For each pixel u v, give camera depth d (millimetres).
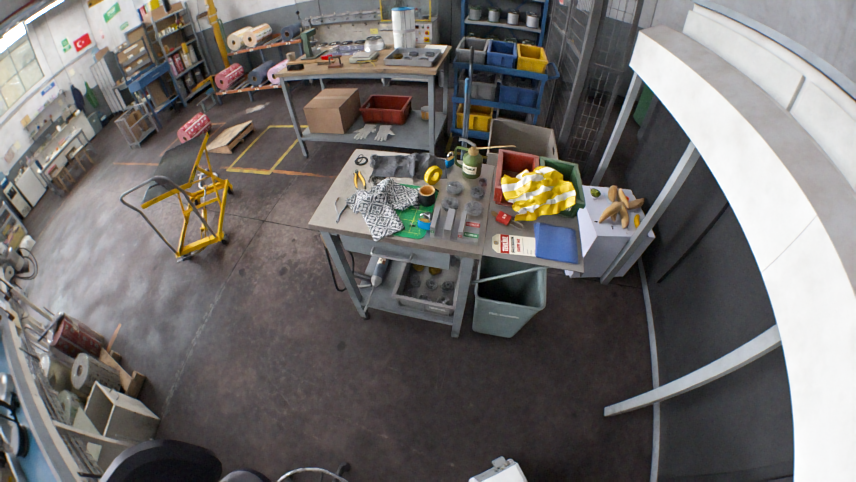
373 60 1801
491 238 936
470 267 1001
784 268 399
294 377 1441
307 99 3496
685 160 957
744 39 617
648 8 2283
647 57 1188
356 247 1073
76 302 1609
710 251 1000
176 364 1417
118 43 3657
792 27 1178
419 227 962
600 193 1607
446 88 2382
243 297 1742
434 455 1207
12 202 2232
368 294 1516
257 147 2838
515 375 1441
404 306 1454
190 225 2165
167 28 3072
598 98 3516
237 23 3548
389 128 2439
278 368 1467
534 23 2706
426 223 933
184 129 2815
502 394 1383
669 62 977
